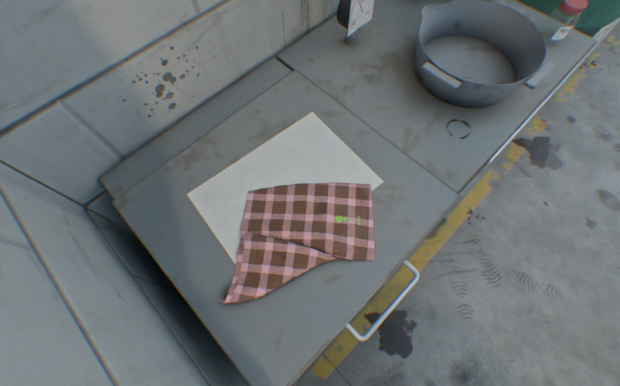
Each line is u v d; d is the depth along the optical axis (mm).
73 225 586
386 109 718
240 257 572
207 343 726
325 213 598
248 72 809
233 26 682
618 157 1671
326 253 564
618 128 1748
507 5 727
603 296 1380
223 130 698
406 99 729
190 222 608
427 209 608
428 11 740
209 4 609
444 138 682
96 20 492
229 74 767
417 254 1478
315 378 1274
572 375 1258
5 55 442
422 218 600
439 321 1353
